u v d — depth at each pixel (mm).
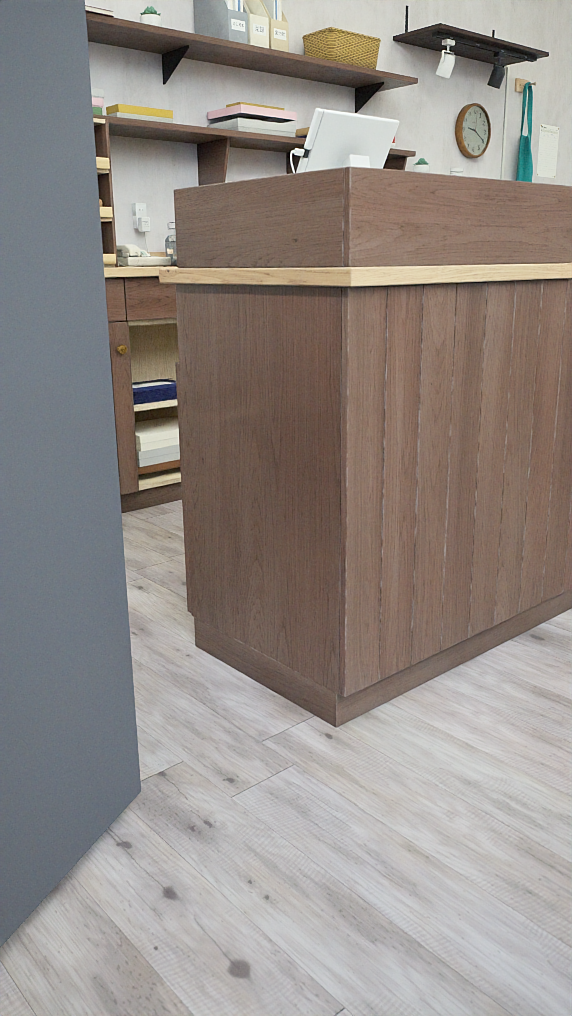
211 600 1929
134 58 3213
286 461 1620
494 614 1927
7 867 1094
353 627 1596
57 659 1156
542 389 1862
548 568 2044
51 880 1191
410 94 4220
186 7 3312
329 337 1462
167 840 1346
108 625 1272
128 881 1258
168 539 2818
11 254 994
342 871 1273
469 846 1323
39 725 1131
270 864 1290
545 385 1866
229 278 1630
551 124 5049
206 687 1831
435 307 1562
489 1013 1030
